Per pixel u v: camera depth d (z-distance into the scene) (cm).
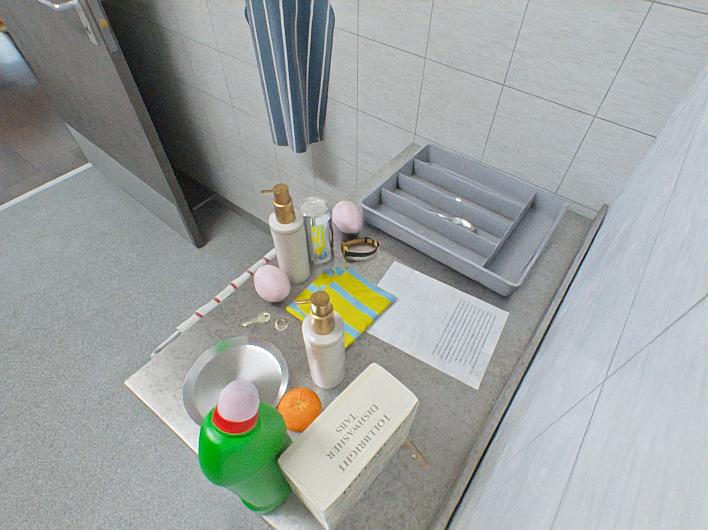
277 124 119.4
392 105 106.1
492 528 27.1
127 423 140.3
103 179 222.3
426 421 59.3
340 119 120.8
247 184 181.6
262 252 193.3
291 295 72.7
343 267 77.4
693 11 61.4
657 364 16.3
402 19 89.7
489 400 61.7
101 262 185.2
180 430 57.0
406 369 64.4
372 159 123.4
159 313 169.2
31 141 241.6
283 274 69.3
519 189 89.6
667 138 56.9
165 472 131.1
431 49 90.1
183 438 56.3
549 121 84.5
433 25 86.4
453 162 95.7
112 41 120.9
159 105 184.5
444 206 87.4
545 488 21.0
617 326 25.5
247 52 126.8
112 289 175.9
